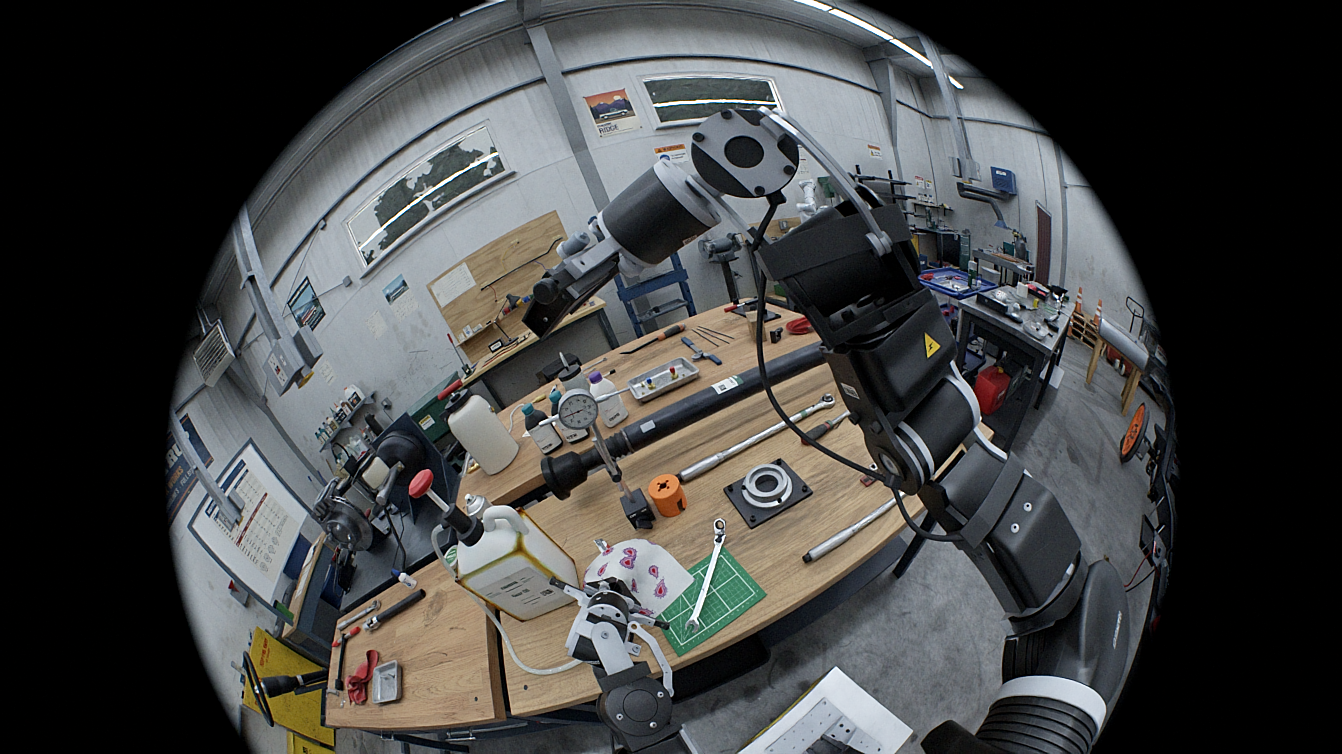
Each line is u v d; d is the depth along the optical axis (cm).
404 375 240.6
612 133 168.1
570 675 47.6
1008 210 159.2
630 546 60.9
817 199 264.6
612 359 124.9
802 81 133.2
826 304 14.0
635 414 89.0
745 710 97.1
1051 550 8.0
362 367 208.1
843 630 106.3
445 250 188.1
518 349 229.8
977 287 106.0
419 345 231.8
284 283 88.9
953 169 48.1
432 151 109.8
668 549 61.4
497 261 218.3
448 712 44.0
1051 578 7.5
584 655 27.5
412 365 239.5
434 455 104.6
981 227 243.7
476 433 81.4
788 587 48.7
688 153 202.2
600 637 27.6
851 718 52.5
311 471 222.6
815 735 52.3
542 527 76.3
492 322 241.8
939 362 12.7
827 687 60.8
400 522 107.1
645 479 76.9
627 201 13.1
